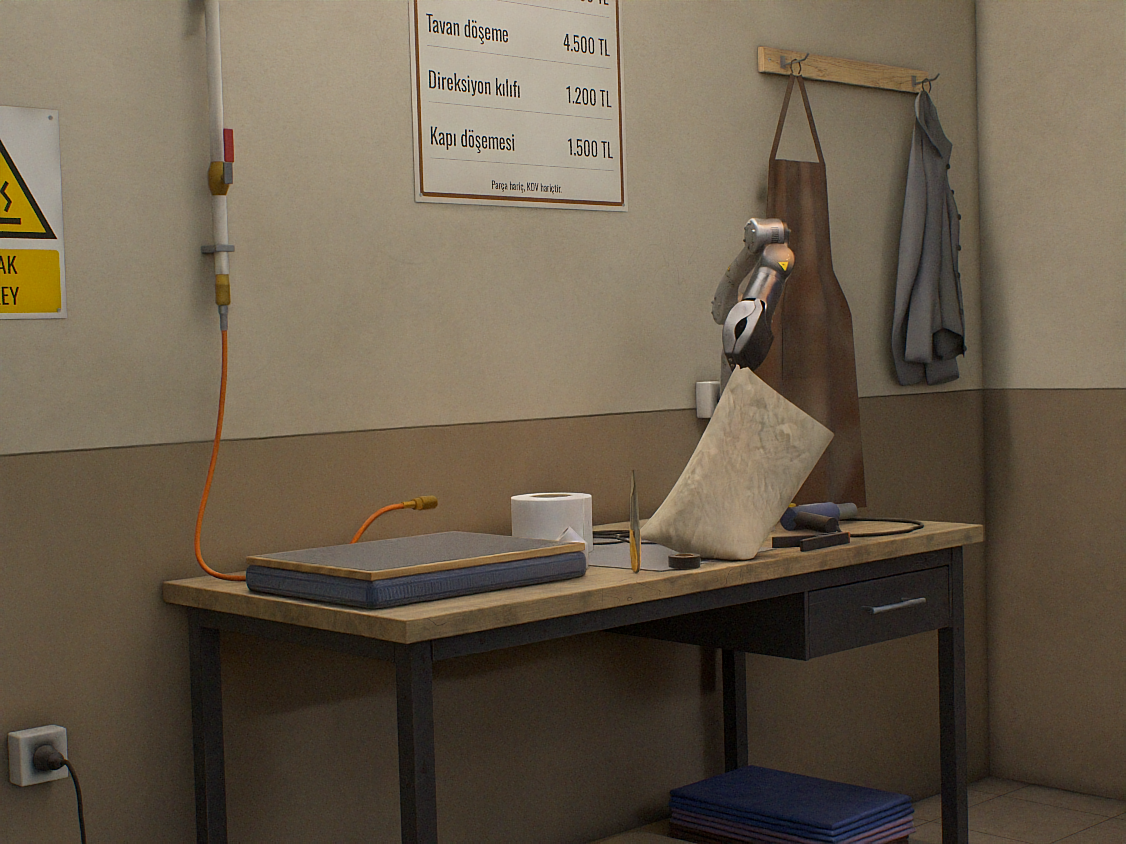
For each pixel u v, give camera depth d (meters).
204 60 3.028
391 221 3.318
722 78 3.978
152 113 2.959
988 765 4.777
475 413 3.470
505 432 3.527
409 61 3.344
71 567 2.863
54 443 2.840
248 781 3.107
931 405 4.569
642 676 3.814
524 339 3.560
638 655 3.805
